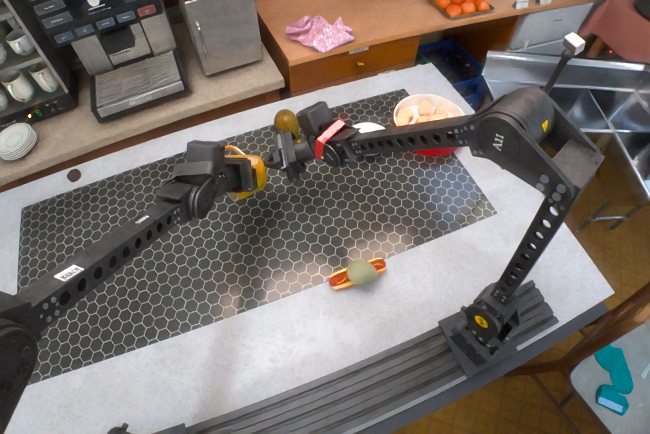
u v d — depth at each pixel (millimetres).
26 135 1103
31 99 1154
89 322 832
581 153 375
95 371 775
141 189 1039
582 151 376
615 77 1714
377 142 629
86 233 962
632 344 1176
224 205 1008
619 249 1898
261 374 782
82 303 857
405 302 866
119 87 1158
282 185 1041
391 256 929
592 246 1911
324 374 782
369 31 1437
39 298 311
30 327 298
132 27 1135
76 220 984
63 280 342
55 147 1129
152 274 901
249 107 1360
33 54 1035
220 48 1196
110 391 753
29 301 295
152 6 947
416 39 1522
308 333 830
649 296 888
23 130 1118
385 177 1054
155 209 533
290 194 1025
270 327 837
